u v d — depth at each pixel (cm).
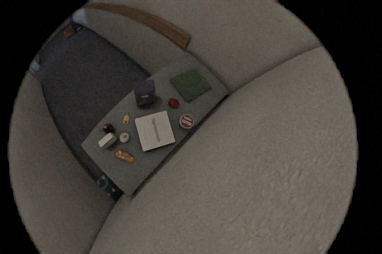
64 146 110.1
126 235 28.7
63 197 61.3
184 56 71.9
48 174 57.7
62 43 92.6
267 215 8.5
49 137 84.0
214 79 76.9
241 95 53.0
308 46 15.4
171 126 69.9
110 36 111.5
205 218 14.7
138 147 65.6
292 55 28.5
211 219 13.8
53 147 84.6
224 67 68.6
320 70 9.5
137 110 65.3
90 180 120.8
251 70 56.0
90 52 123.3
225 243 9.5
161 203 29.7
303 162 8.5
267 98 26.4
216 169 22.6
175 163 51.5
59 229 36.3
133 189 64.7
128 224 35.3
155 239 18.4
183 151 57.5
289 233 5.4
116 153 61.4
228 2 24.2
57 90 111.3
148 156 66.9
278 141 14.0
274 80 30.9
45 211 33.8
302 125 11.2
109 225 58.2
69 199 66.8
